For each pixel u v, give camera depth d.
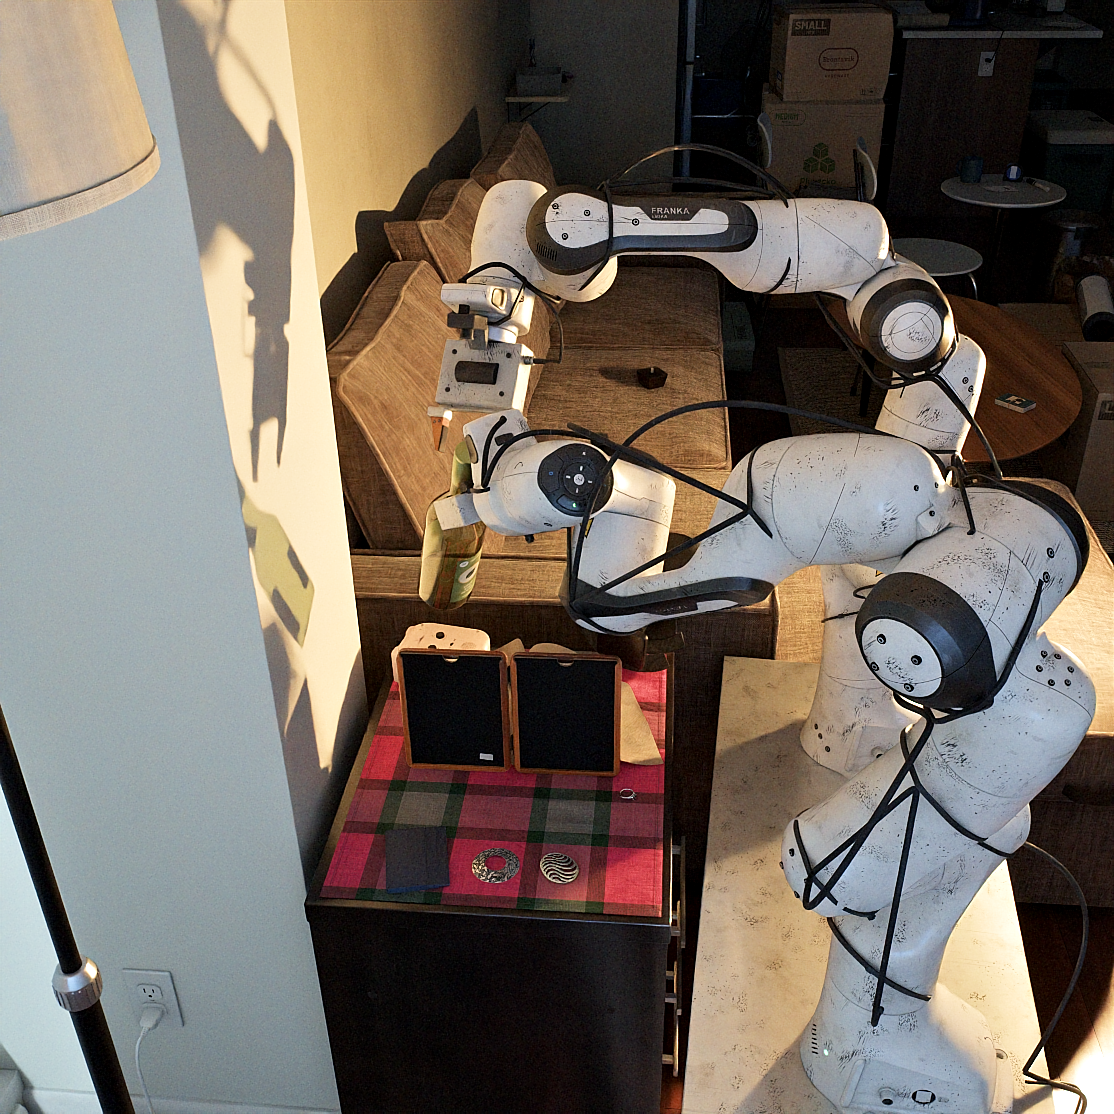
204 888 1.595
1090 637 2.201
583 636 2.005
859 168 4.054
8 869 1.610
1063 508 0.934
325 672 1.636
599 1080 1.587
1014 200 4.496
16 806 0.789
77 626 1.389
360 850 1.536
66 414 1.248
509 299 1.425
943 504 0.932
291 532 1.464
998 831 1.126
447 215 2.983
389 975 1.518
